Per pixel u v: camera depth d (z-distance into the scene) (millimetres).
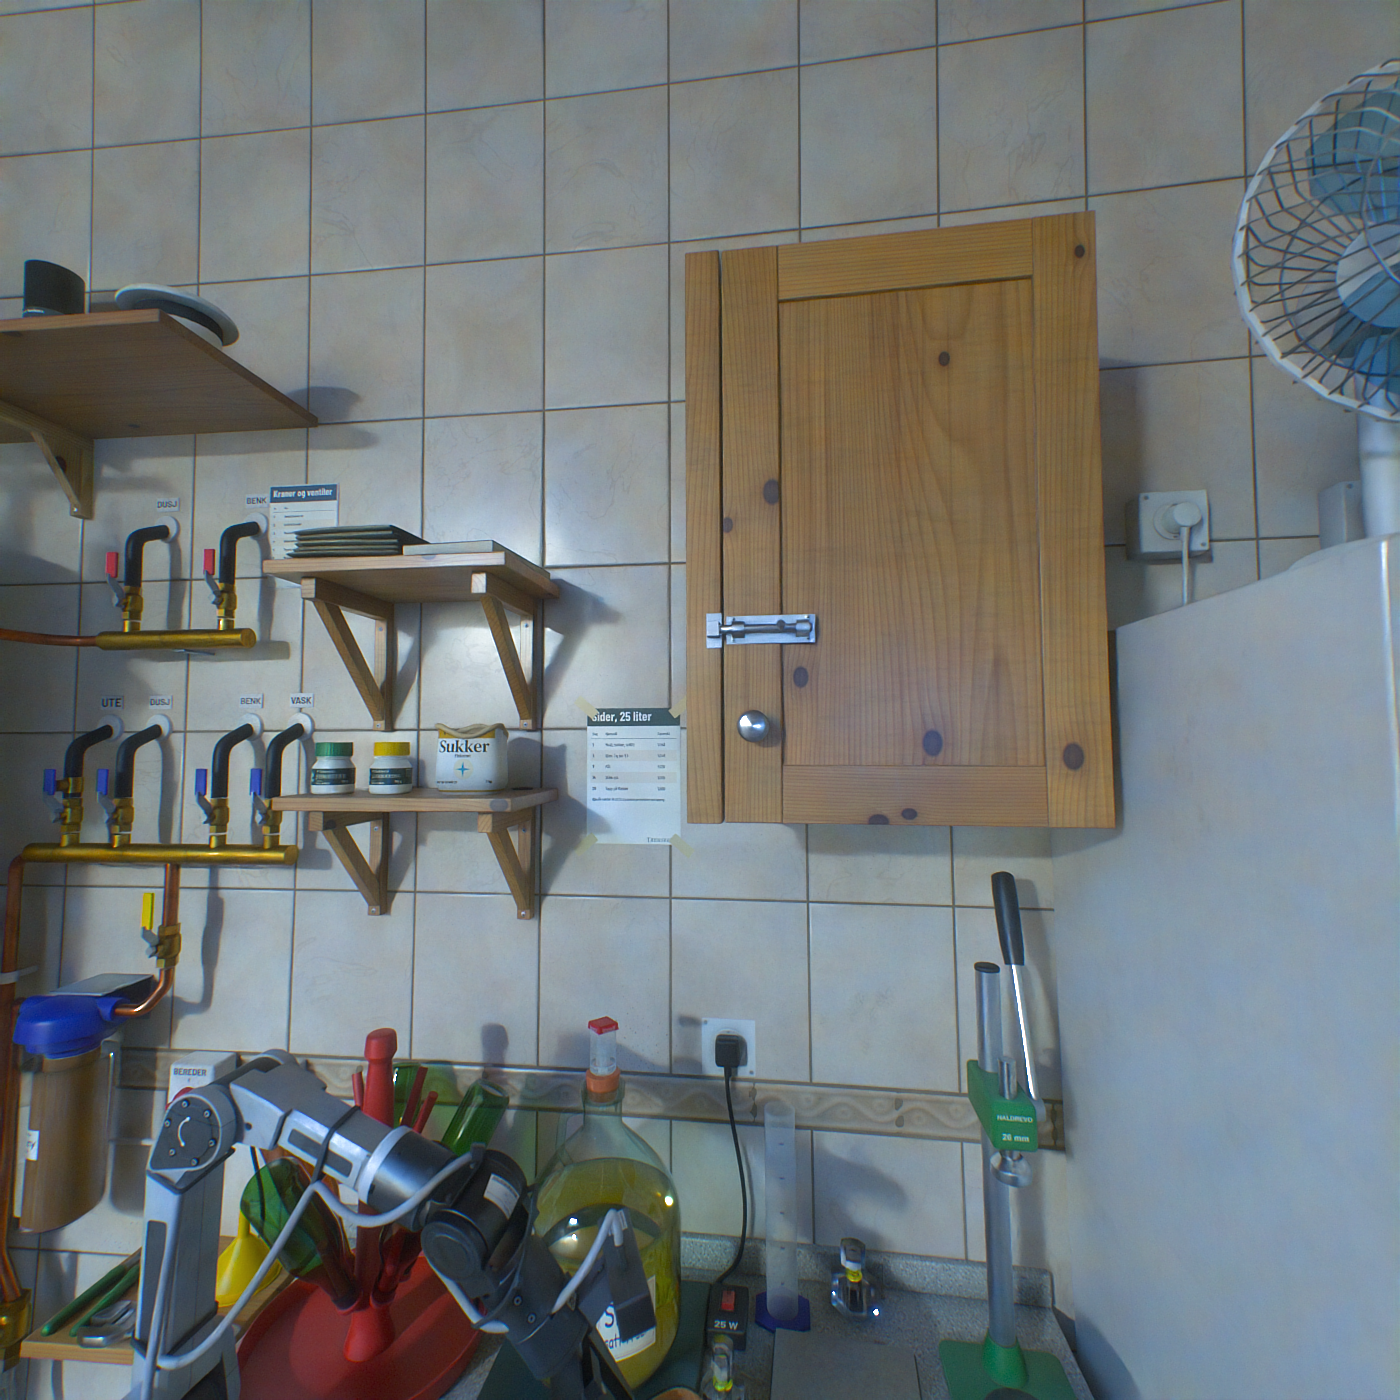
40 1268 1180
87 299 1279
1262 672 558
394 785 998
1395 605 440
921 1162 1008
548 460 1146
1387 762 447
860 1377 833
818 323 821
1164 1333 732
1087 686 752
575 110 1174
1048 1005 998
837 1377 833
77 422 1194
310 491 1197
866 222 1100
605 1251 634
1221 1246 630
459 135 1200
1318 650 501
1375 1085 463
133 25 1296
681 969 1069
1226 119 1036
